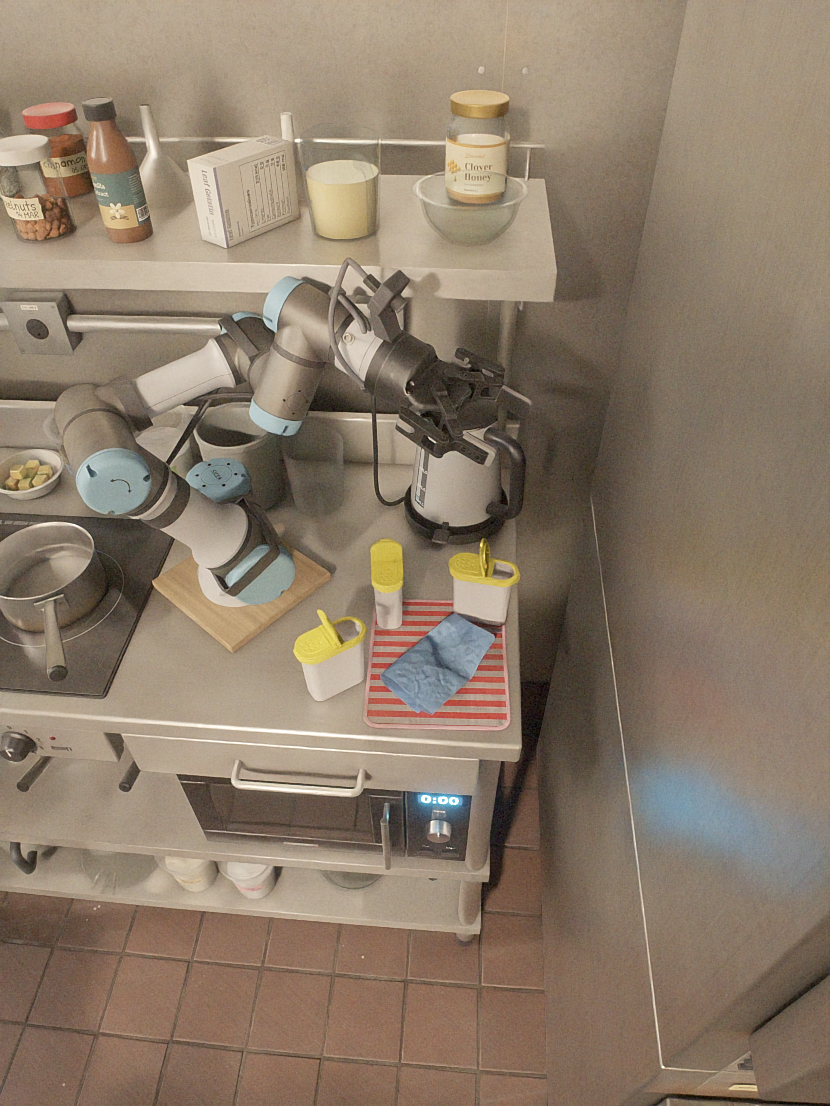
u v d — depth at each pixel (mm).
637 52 971
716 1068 656
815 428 447
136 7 975
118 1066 1477
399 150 1081
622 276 1188
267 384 827
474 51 986
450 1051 1500
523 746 2003
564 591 1713
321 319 781
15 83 1050
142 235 884
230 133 1081
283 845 1346
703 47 706
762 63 552
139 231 879
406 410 749
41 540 1193
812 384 453
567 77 998
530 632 1825
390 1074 1472
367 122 1058
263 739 1023
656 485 817
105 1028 1526
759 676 511
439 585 1195
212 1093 1447
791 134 496
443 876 1354
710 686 610
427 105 1037
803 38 480
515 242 877
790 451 481
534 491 1514
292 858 1355
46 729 1061
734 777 546
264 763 1078
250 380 862
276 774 1098
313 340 791
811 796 426
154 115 1070
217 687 1057
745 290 574
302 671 1076
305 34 986
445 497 1211
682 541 710
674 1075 686
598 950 975
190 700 1041
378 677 1065
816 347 450
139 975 1600
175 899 1572
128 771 1352
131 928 1672
